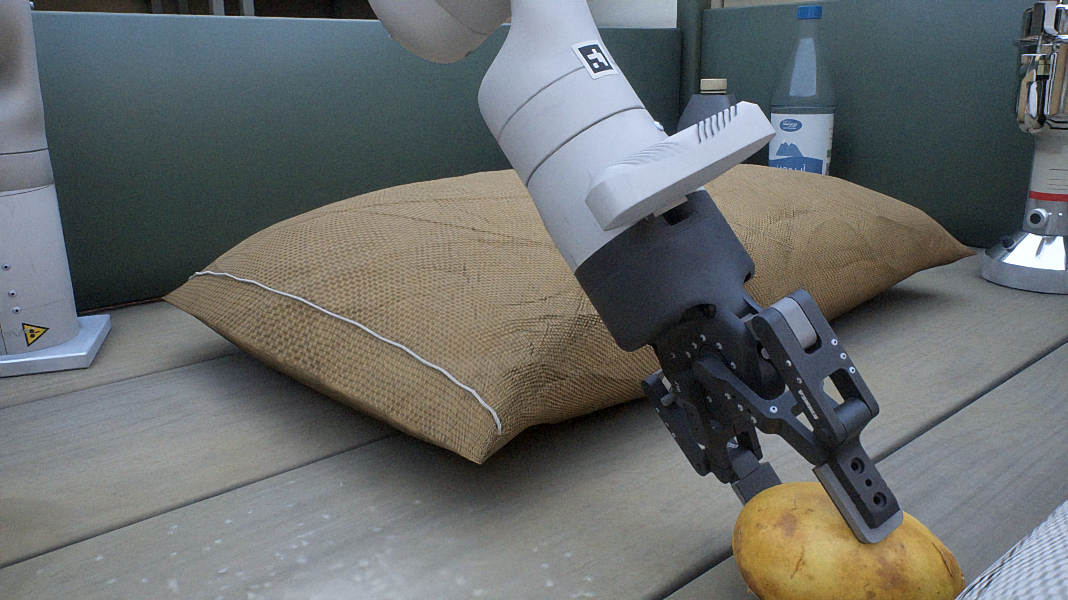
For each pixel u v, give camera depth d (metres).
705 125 0.339
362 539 0.454
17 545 0.453
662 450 0.553
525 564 0.429
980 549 0.435
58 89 0.824
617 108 0.377
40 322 0.725
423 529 0.463
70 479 0.526
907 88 1.164
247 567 0.430
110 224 0.879
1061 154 0.897
